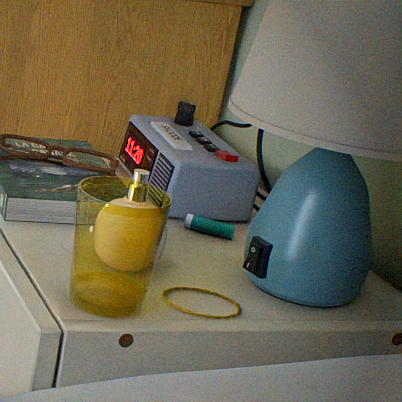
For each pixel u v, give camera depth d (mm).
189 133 1108
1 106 1206
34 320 767
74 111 1235
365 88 756
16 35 1177
